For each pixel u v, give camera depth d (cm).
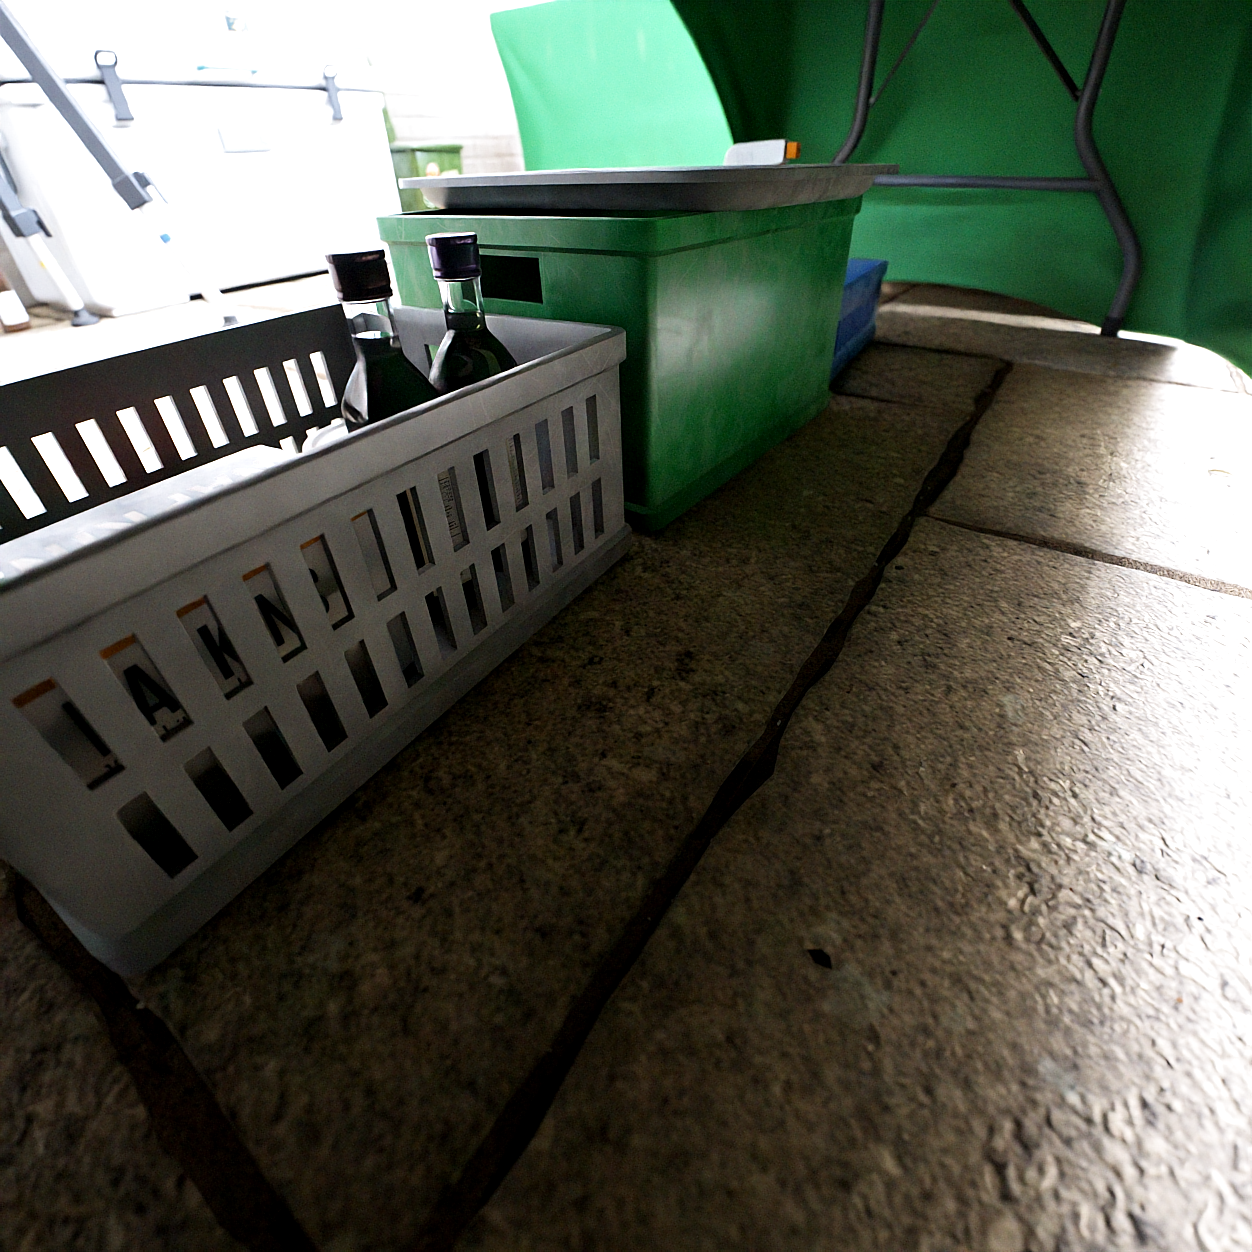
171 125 142.7
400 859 28.7
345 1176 19.4
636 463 48.7
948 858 27.8
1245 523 51.7
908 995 23.3
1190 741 32.7
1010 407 76.0
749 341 53.9
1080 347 99.0
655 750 33.6
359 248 30.3
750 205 41.6
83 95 127.0
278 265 176.5
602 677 38.4
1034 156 100.3
